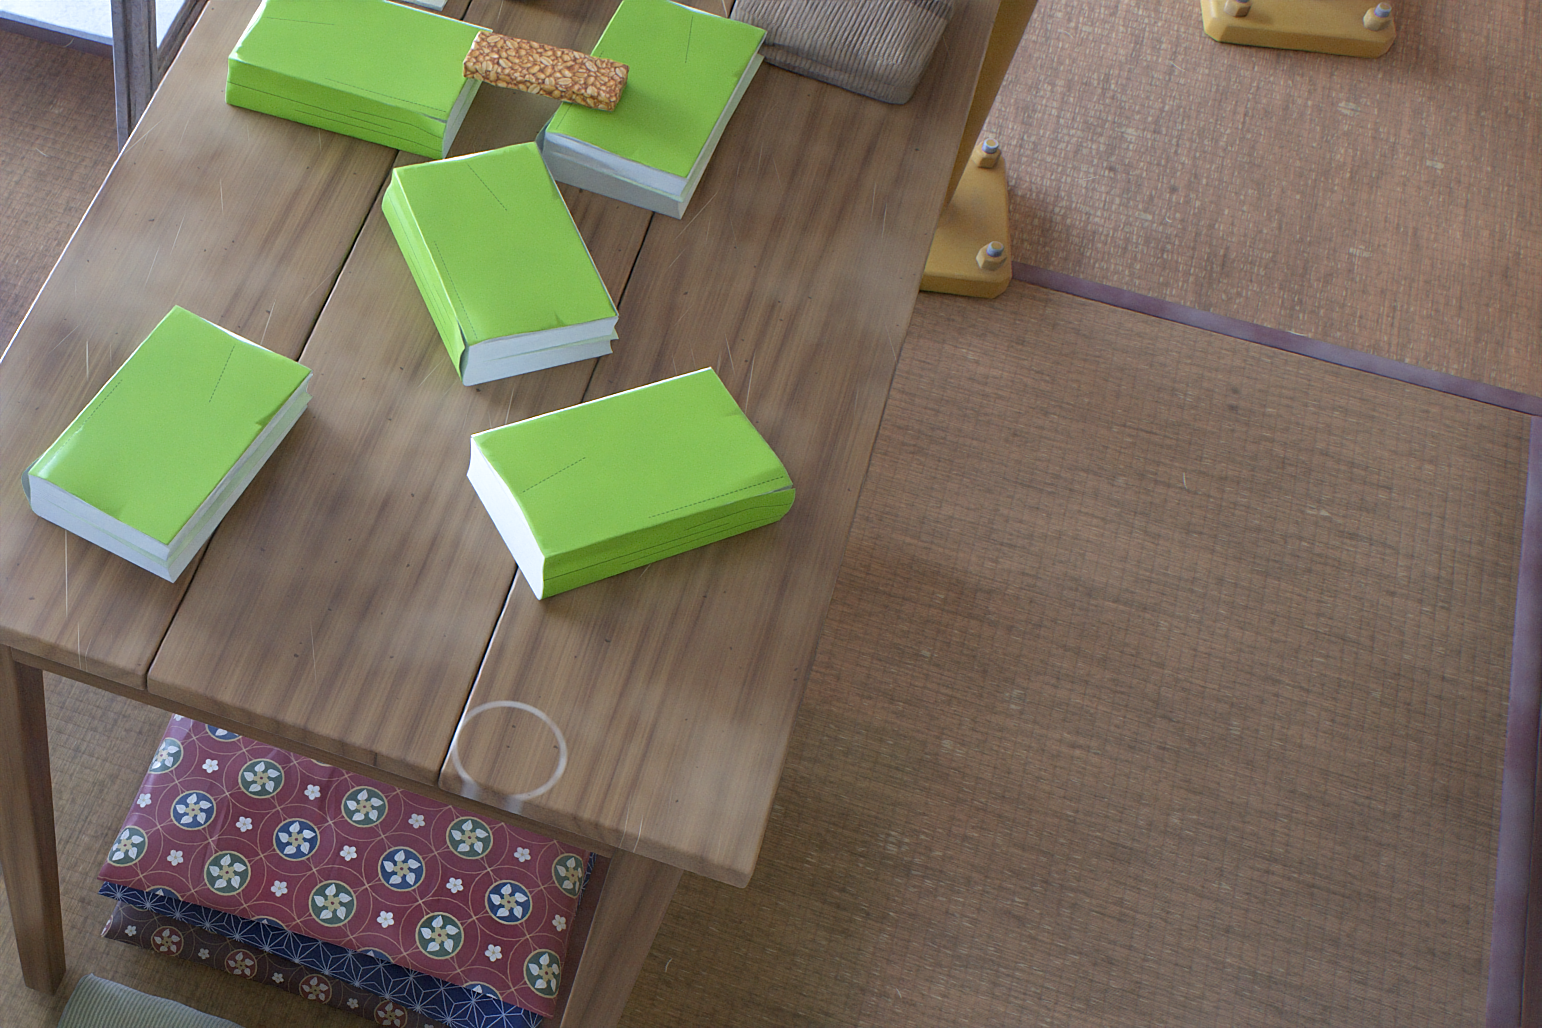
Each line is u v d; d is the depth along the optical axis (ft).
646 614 4.330
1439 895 6.503
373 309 4.794
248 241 4.913
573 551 4.257
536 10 5.329
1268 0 8.552
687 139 4.886
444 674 4.261
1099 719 6.862
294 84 5.029
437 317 4.716
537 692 4.233
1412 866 6.558
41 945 6.058
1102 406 7.561
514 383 4.670
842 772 6.766
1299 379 7.613
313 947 6.099
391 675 4.261
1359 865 6.562
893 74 5.046
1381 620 7.050
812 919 6.487
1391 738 6.806
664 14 5.107
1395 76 8.452
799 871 6.576
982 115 7.444
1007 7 7.003
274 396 4.490
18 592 4.385
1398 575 7.146
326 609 4.351
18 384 4.689
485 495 4.461
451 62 5.033
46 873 5.713
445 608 4.347
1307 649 6.994
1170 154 8.239
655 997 6.355
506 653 4.284
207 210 4.969
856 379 4.659
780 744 4.159
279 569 4.407
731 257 4.862
